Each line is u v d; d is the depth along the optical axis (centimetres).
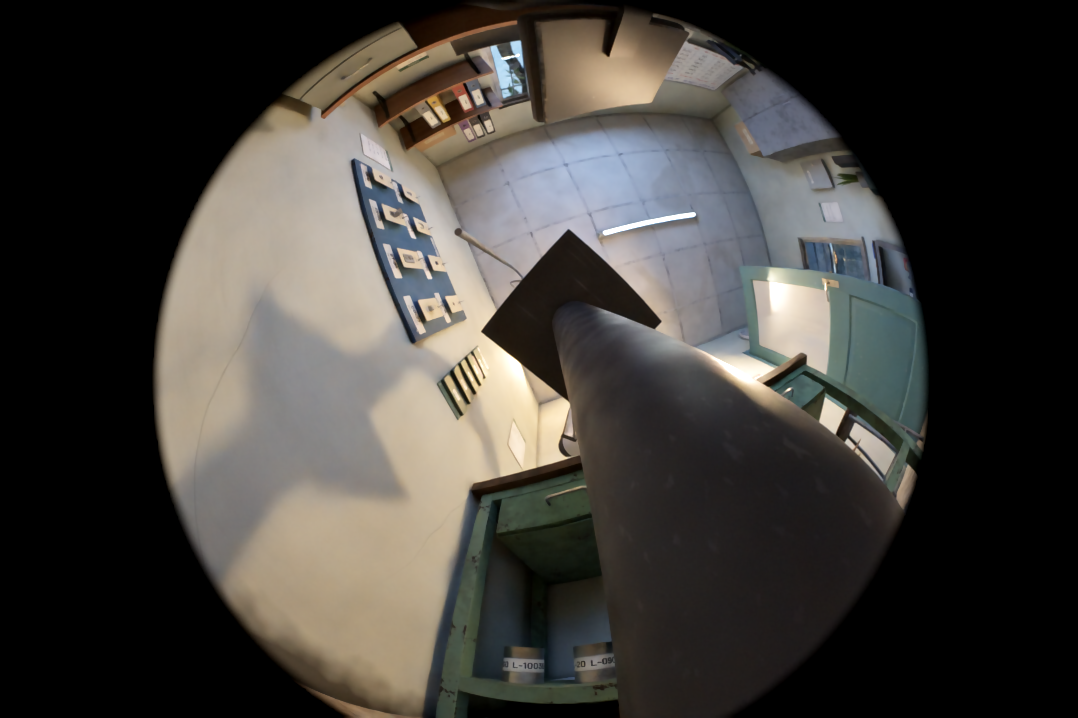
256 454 17.3
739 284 205.9
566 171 172.5
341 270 47.4
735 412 5.7
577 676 22.7
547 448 186.3
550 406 249.9
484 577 50.3
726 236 185.6
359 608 20.7
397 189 81.7
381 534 37.2
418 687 13.6
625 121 139.8
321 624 10.9
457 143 139.3
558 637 57.5
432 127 85.2
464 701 13.5
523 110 116.7
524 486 76.0
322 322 39.6
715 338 232.0
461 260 164.5
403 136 89.7
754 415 5.1
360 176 51.9
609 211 188.1
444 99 74.1
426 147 108.0
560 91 26.6
